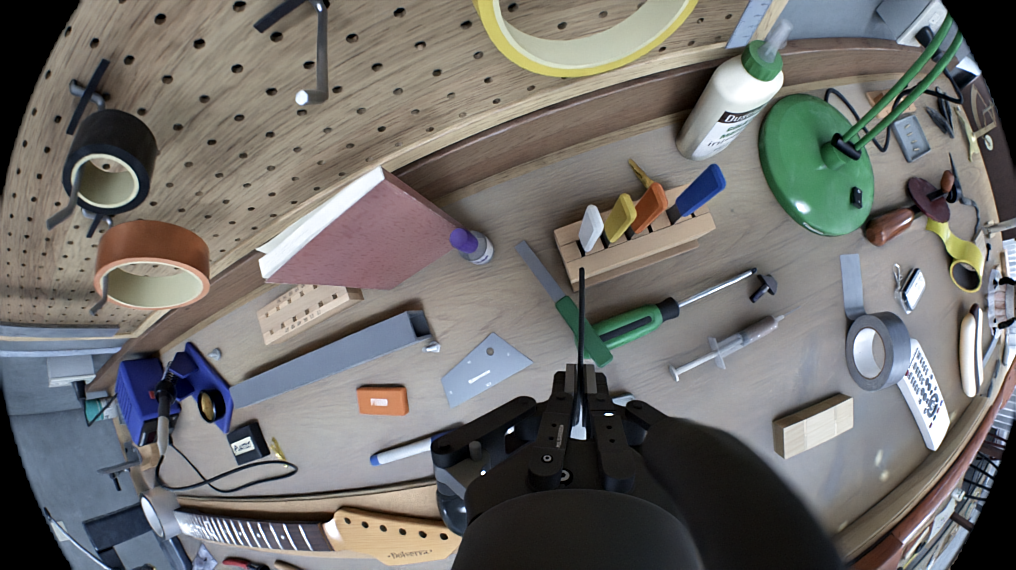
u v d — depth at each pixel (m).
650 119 0.329
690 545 0.074
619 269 0.322
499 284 0.353
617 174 0.337
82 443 0.571
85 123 0.055
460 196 0.363
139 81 0.079
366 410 0.361
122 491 0.682
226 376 0.418
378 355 0.331
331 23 0.116
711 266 0.318
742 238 0.312
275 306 0.367
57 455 0.398
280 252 0.195
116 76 0.066
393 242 0.265
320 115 0.171
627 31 0.128
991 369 0.190
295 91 0.145
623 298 0.332
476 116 0.231
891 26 0.142
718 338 0.314
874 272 0.279
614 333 0.303
